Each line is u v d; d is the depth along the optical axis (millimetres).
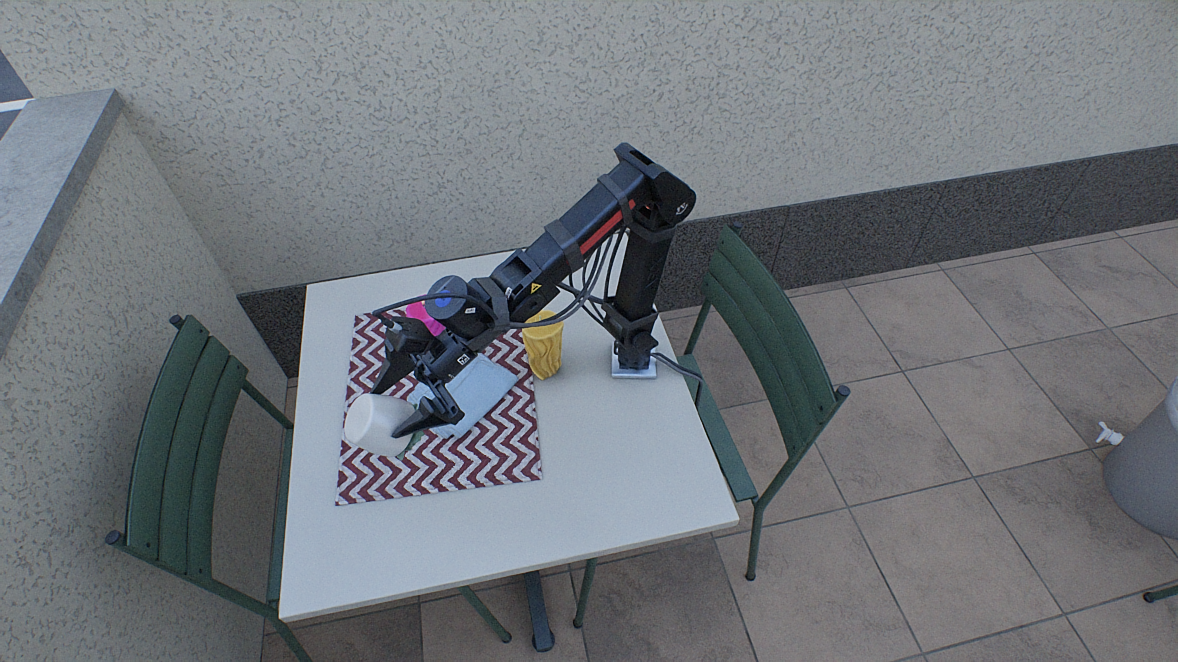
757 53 1603
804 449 1149
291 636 1307
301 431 1109
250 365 1841
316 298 1320
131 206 1357
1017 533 1709
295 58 1378
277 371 2048
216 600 1406
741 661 1526
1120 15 1739
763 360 1268
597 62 1533
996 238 2365
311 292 1332
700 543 1723
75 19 1231
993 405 1979
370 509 1010
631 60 1547
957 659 1511
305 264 1802
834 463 1867
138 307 1316
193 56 1330
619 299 1044
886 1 1567
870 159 1951
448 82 1493
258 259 1755
